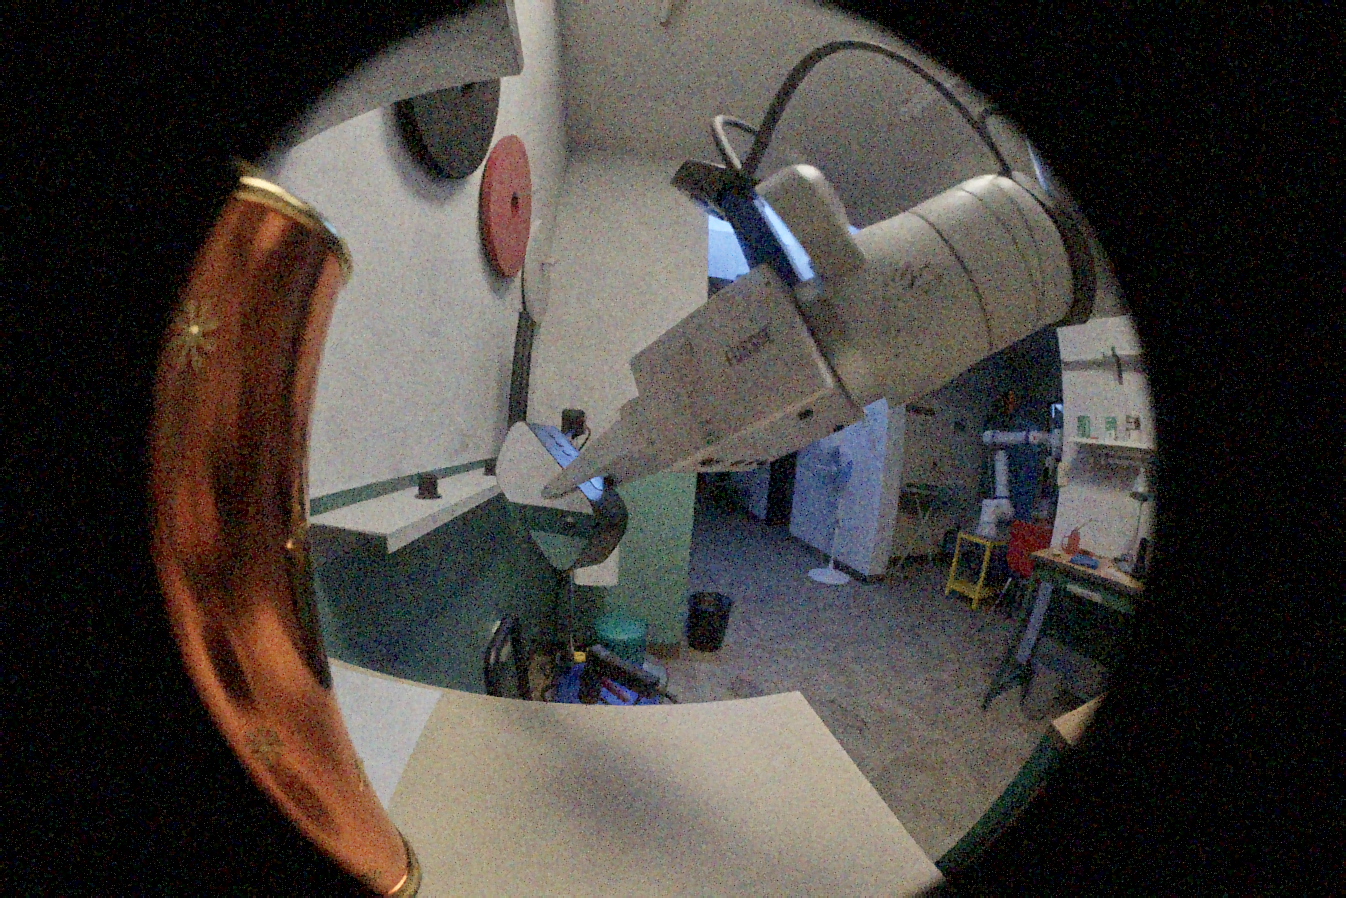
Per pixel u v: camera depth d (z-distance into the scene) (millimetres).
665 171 1512
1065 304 67
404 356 494
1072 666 713
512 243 848
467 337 748
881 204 1553
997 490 2161
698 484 8201
